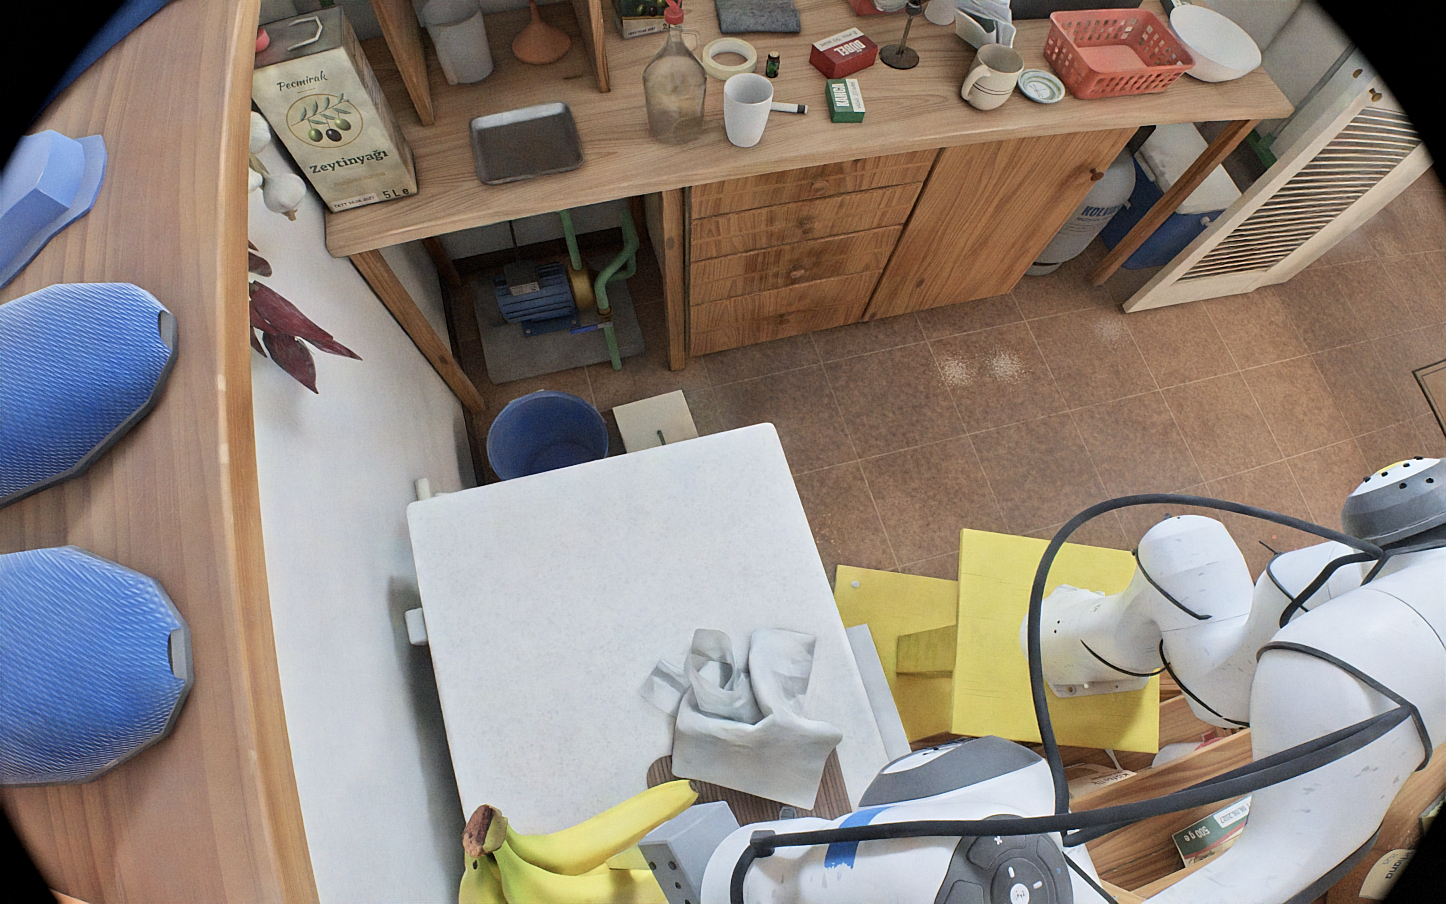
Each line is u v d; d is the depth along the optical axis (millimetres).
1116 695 1017
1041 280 2117
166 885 164
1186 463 1946
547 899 463
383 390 1207
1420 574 330
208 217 229
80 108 248
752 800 842
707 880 362
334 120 915
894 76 1235
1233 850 344
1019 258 1778
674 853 392
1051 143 1319
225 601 189
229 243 232
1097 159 1407
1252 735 364
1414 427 2037
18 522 192
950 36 1282
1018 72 1126
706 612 915
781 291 1644
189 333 215
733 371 1968
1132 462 1938
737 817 835
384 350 1269
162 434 203
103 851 164
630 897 484
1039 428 1957
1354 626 322
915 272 1719
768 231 1396
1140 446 1955
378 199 1088
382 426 1155
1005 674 1021
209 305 218
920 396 1970
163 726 172
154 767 173
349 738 749
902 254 1617
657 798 558
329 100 880
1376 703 296
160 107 247
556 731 861
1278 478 1947
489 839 461
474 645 888
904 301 1862
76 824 166
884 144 1183
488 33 1231
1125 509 1892
